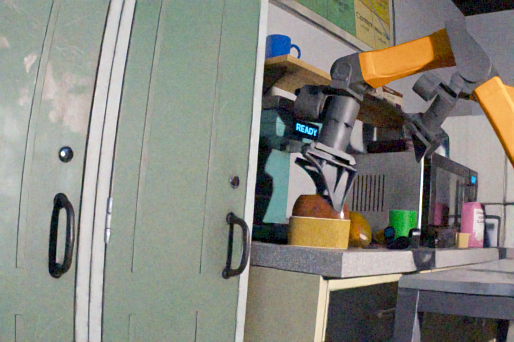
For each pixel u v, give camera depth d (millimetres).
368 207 1507
